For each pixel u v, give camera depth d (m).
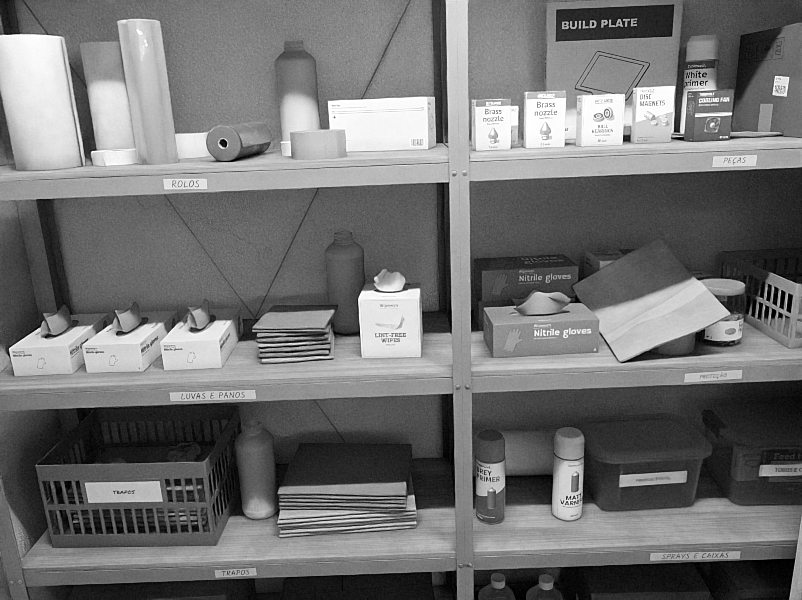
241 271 1.609
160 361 1.373
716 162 1.148
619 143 1.223
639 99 1.215
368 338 1.331
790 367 1.256
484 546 1.384
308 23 1.453
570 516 1.449
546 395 1.703
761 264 1.608
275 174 1.152
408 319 1.314
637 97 1.214
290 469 1.520
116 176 1.154
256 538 1.441
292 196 1.559
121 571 1.379
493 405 1.711
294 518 1.424
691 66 1.385
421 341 1.370
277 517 1.512
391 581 1.735
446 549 1.379
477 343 1.398
